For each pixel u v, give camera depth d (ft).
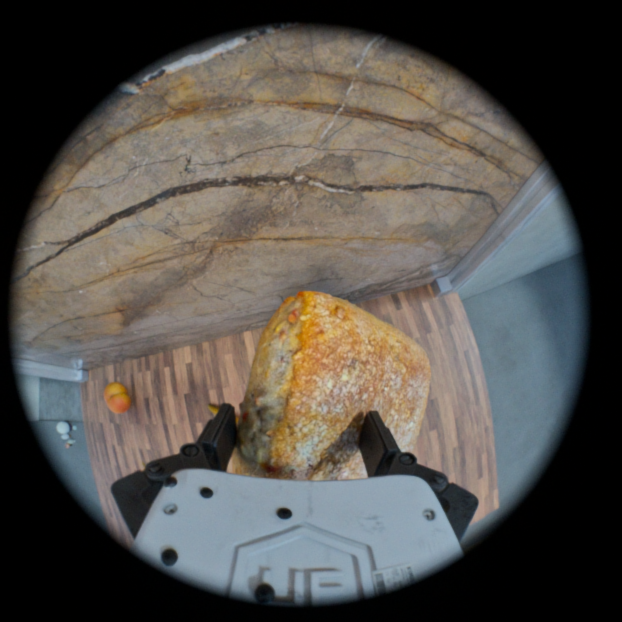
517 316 3.681
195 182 0.422
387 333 0.508
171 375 1.531
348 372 0.409
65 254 0.390
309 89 0.260
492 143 0.347
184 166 0.367
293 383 0.364
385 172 0.512
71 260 0.425
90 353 1.192
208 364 1.536
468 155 0.416
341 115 0.329
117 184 0.317
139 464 1.272
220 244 0.673
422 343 1.435
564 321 3.314
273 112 0.304
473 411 1.203
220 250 0.701
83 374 1.519
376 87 0.254
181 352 1.586
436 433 1.206
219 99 0.243
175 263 0.684
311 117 0.330
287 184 0.513
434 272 1.349
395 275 1.255
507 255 1.988
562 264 3.905
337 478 0.376
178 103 0.219
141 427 1.395
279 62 0.195
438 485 0.206
